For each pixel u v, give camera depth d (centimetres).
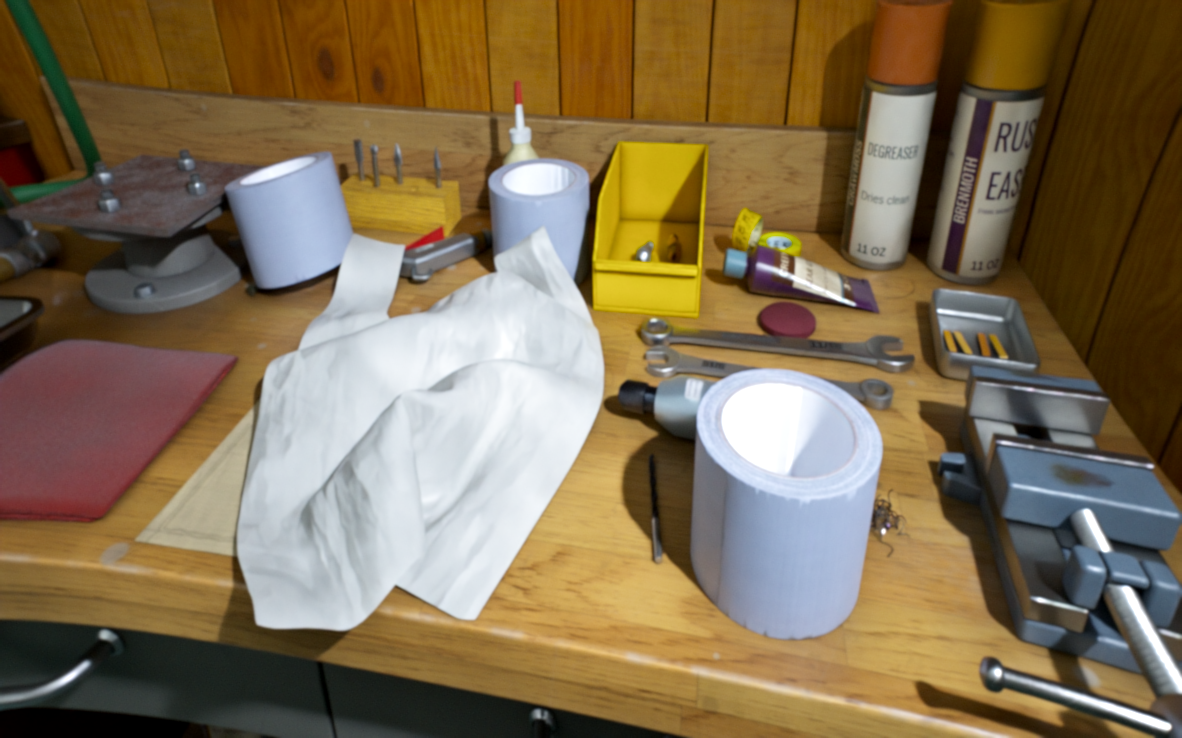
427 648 44.2
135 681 60.2
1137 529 42.7
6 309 67.2
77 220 68.7
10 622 59.6
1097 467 44.6
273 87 93.3
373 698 55.2
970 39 75.0
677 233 83.1
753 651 41.0
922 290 72.4
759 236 78.1
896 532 47.8
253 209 69.8
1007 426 51.4
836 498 38.0
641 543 47.3
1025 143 67.7
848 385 59.1
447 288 74.9
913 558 46.1
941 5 66.2
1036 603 40.3
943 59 76.1
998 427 51.3
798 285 70.2
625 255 79.1
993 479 46.2
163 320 70.8
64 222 69.1
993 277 73.0
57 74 80.4
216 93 94.6
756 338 64.8
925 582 44.7
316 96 92.5
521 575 45.5
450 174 90.2
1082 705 34.3
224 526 49.3
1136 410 86.0
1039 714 38.4
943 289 67.9
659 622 42.6
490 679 44.0
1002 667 35.1
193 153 97.0
